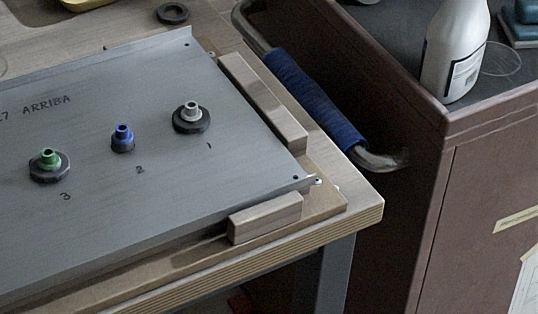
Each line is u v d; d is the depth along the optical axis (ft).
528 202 4.124
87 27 3.749
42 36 3.694
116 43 3.478
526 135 3.794
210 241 2.964
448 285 4.201
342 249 3.323
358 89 3.933
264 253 3.017
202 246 2.948
